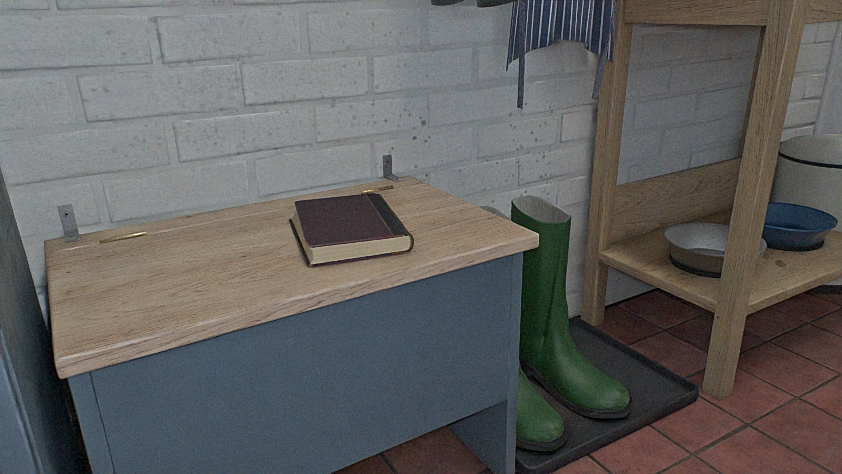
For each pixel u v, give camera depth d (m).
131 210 0.946
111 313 0.668
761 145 1.057
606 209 1.407
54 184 0.886
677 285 1.270
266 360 0.730
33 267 0.902
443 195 1.032
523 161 1.318
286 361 0.744
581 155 1.400
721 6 1.077
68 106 0.865
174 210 0.978
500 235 0.855
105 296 0.707
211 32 0.928
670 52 1.444
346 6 1.022
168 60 0.909
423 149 1.179
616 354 1.391
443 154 1.207
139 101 0.905
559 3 1.187
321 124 1.059
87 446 0.653
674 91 1.491
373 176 1.144
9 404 0.517
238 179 1.016
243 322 0.669
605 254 1.426
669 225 1.577
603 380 1.206
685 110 1.535
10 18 0.803
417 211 0.958
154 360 0.660
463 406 0.926
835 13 1.045
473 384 0.923
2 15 0.801
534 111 1.291
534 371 1.289
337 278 0.736
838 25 1.744
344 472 1.074
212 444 0.727
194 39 0.919
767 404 1.227
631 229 1.505
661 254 1.418
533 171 1.340
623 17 1.255
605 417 1.168
